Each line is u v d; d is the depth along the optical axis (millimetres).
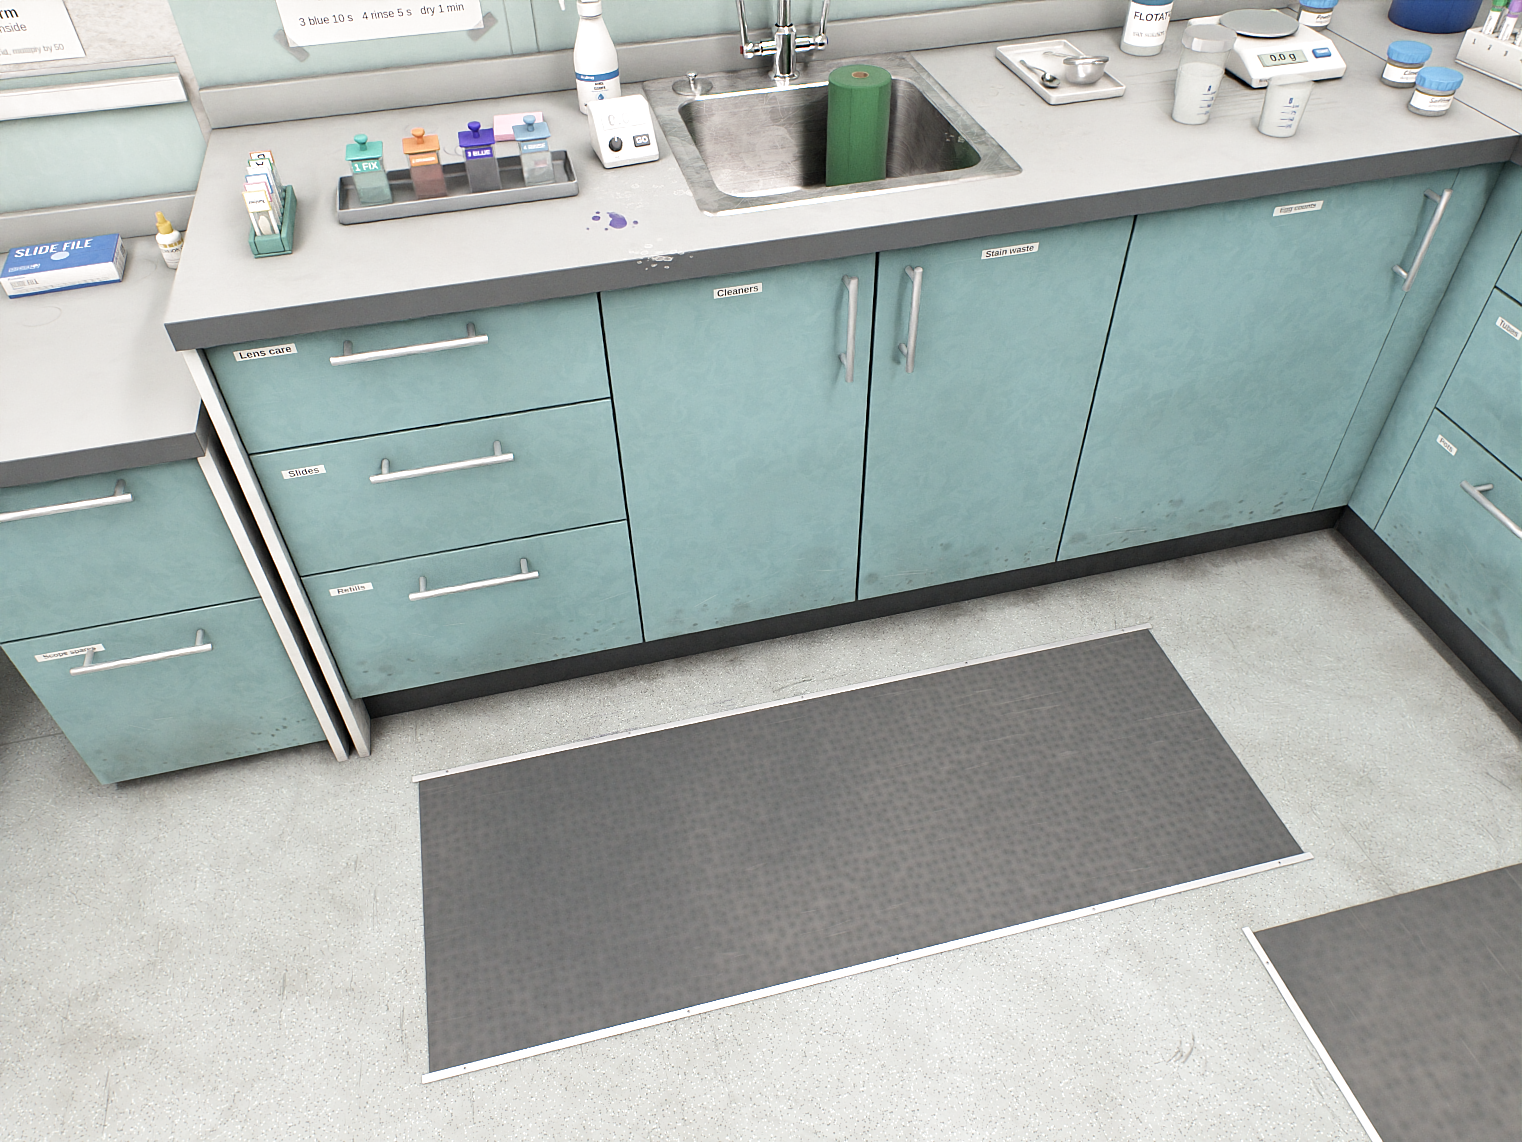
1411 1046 1592
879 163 1827
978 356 1752
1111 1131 1519
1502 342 1816
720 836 1860
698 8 1854
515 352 1546
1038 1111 1540
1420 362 1992
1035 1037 1613
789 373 1684
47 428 1479
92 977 1707
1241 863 1806
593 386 1615
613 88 1771
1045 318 1734
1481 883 1774
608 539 1819
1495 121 1708
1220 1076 1569
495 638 1907
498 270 1439
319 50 1758
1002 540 2056
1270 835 1843
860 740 1998
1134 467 2011
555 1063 1599
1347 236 1772
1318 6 1969
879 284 1617
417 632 1853
